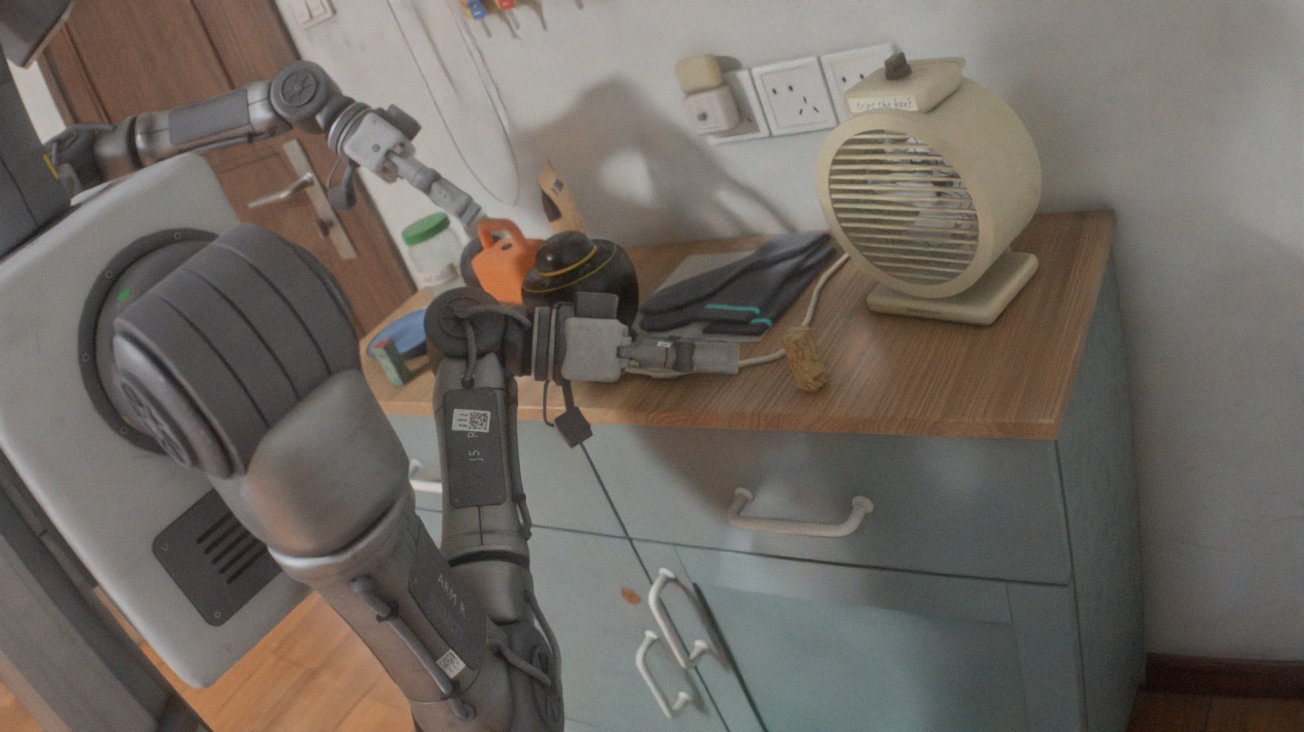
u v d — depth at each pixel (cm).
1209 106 81.4
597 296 81.2
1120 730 115.3
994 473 77.5
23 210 50.6
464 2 116.9
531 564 126.8
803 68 101.2
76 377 45.2
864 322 92.5
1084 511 84.6
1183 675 125.9
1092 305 82.5
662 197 123.2
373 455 46.0
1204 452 104.6
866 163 91.4
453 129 134.0
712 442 92.7
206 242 47.3
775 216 116.3
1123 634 109.4
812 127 105.1
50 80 183.4
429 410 113.4
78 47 174.1
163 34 154.9
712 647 116.4
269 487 42.7
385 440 46.9
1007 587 84.8
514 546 70.9
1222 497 106.7
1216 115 81.5
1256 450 100.4
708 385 93.2
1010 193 78.3
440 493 126.5
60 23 47.6
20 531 50.5
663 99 113.7
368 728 187.5
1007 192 78.0
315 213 163.1
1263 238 85.9
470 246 130.6
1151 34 80.4
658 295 111.7
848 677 107.3
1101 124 88.8
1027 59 88.7
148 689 57.5
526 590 70.0
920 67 80.6
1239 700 122.0
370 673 202.5
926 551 87.3
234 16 142.0
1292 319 88.9
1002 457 76.1
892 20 93.5
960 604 89.4
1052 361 76.5
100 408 46.3
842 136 82.8
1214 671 122.2
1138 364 102.8
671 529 105.0
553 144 126.6
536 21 115.3
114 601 52.3
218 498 51.9
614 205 128.1
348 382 44.4
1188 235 90.6
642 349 80.5
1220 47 77.2
